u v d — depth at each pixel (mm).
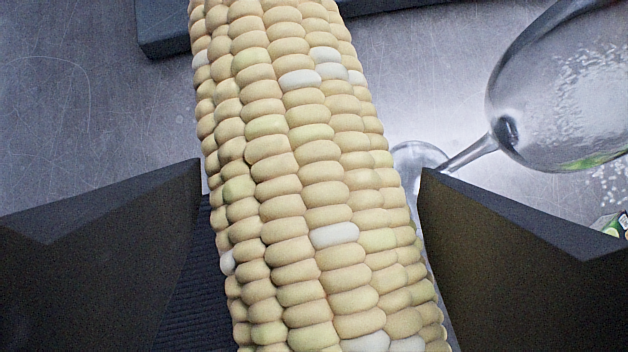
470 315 78
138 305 72
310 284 83
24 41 303
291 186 87
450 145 295
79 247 54
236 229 89
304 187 88
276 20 96
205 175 284
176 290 263
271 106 90
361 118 96
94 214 59
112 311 63
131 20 309
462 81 307
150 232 75
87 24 307
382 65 307
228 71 97
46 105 291
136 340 71
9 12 309
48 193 277
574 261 52
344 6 298
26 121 288
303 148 88
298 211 86
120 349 66
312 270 83
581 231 62
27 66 298
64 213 58
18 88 294
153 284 77
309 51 97
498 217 70
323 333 80
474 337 77
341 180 91
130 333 69
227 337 258
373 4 303
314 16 101
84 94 294
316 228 86
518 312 64
